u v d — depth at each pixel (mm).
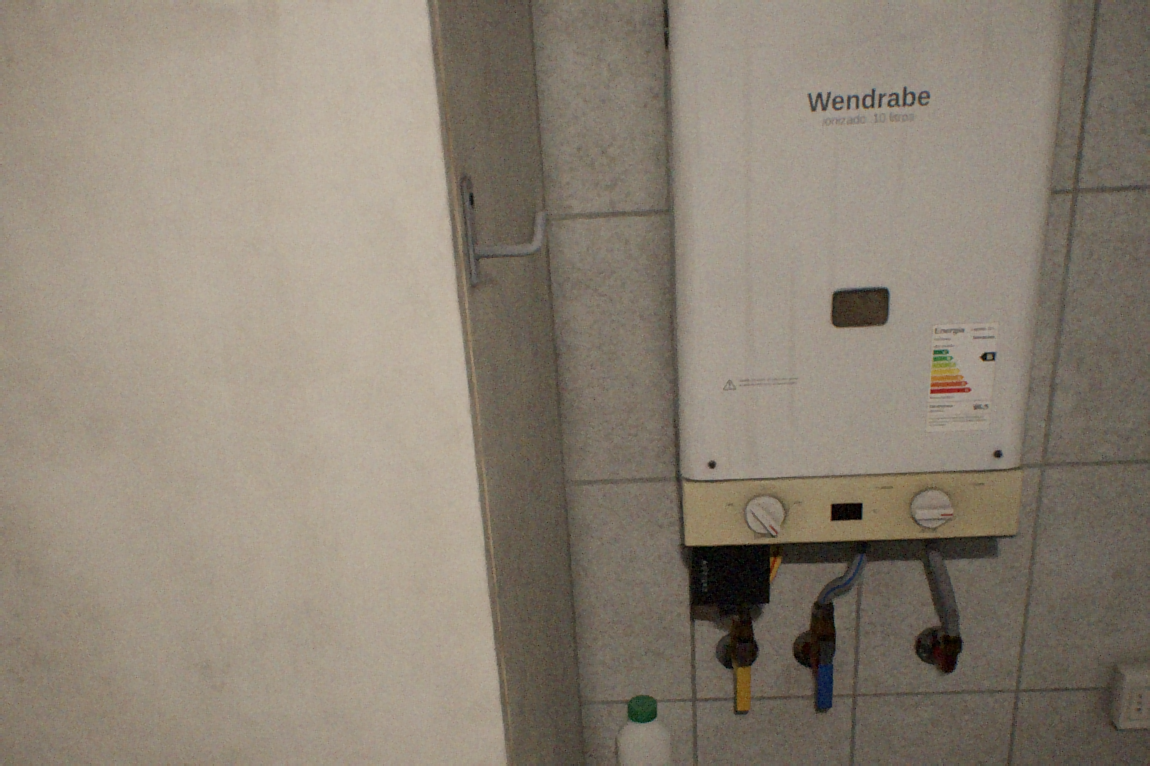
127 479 668
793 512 1071
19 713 740
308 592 696
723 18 897
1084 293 1181
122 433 656
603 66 1106
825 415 1030
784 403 1027
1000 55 902
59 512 679
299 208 600
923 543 1305
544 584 1010
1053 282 1177
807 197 952
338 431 651
